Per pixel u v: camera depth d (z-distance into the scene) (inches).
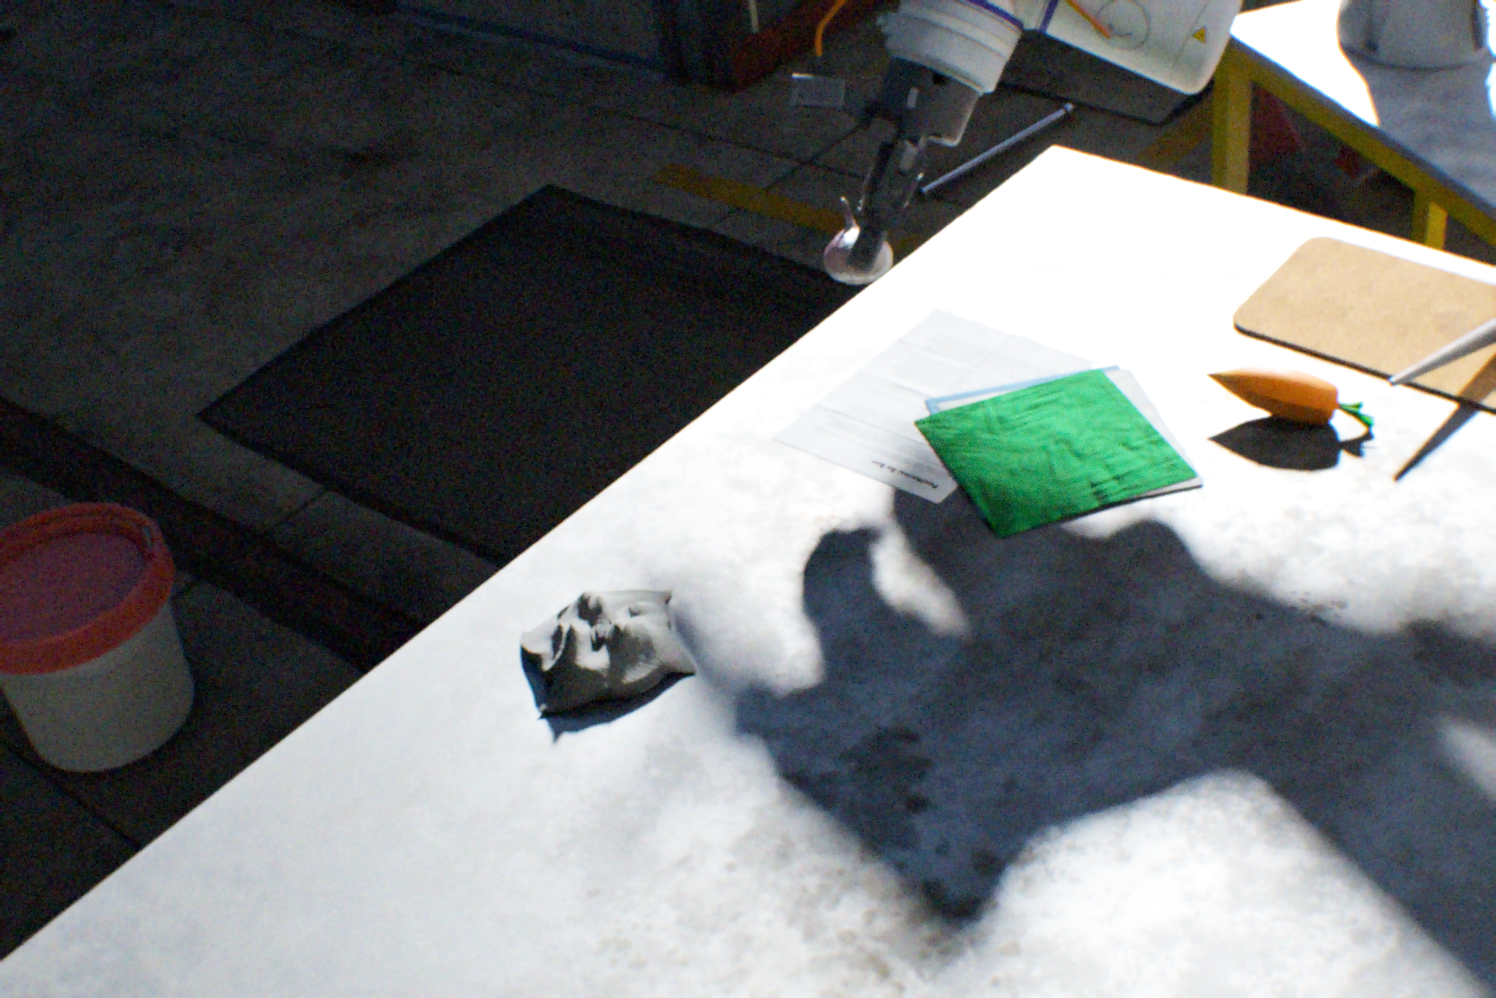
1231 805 46.35
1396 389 59.59
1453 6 84.41
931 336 65.05
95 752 100.97
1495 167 77.41
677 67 165.29
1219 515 55.51
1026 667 51.29
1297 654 50.38
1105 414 60.01
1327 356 61.38
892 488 58.41
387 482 121.16
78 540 103.73
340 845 48.81
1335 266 65.66
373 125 166.13
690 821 48.16
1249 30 90.75
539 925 45.91
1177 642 51.35
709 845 47.42
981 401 61.36
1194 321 64.05
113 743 100.93
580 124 160.88
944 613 53.47
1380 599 51.71
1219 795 46.67
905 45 56.82
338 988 44.93
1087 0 55.68
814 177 148.05
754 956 44.39
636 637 52.55
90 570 101.22
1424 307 62.96
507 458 121.74
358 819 49.51
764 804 48.34
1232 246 67.78
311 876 48.02
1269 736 48.07
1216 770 47.36
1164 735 48.59
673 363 128.51
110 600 98.92
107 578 100.53
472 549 114.43
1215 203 70.46
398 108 168.44
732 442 61.35
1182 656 50.89
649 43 166.33
